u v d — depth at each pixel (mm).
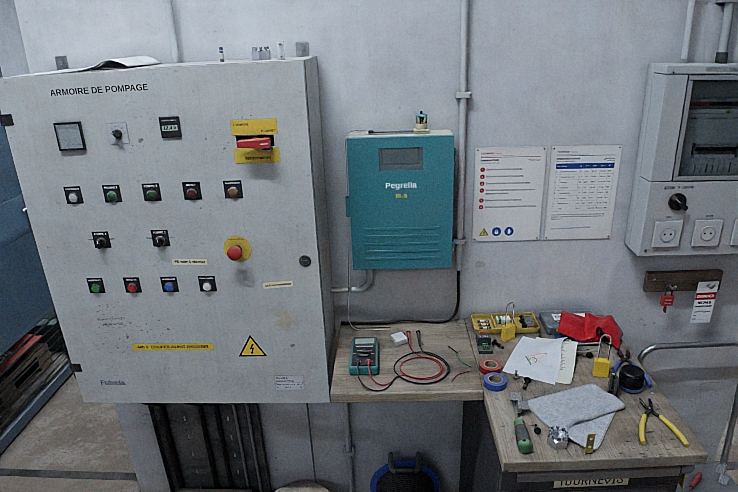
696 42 1437
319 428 1976
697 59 1454
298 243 1412
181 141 1315
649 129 1473
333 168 1600
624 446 1198
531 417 1309
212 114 1288
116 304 1496
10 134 1315
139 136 1312
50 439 2492
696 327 1781
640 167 1539
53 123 1295
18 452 2407
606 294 1740
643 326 1784
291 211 1378
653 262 1693
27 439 2491
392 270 1724
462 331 1704
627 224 1636
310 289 1463
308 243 1411
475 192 1616
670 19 1417
